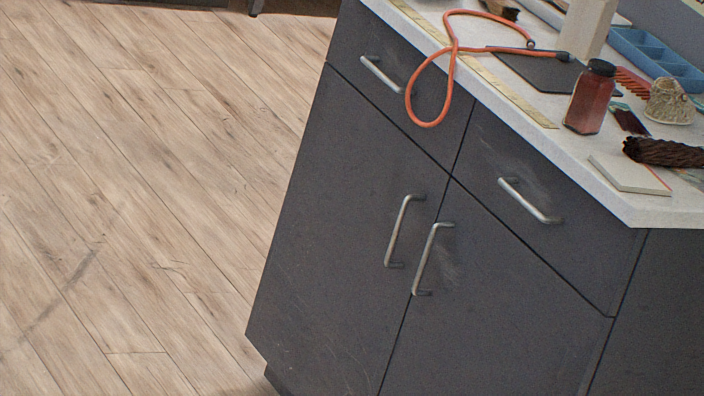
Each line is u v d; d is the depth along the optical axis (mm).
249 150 5003
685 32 3540
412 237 3445
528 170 3172
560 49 3497
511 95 3220
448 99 3309
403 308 3465
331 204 3670
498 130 3241
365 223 3572
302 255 3754
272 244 3849
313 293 3718
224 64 5492
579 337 3057
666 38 3582
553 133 3118
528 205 3109
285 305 3804
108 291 4161
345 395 3619
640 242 2960
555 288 3109
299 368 3756
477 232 3285
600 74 3098
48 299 4068
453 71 3305
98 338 3976
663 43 3575
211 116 5139
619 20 3668
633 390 3108
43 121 4850
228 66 5485
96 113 4975
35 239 4288
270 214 4697
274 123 5203
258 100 5318
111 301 4126
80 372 3843
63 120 4885
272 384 3978
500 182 3170
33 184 4525
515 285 3196
